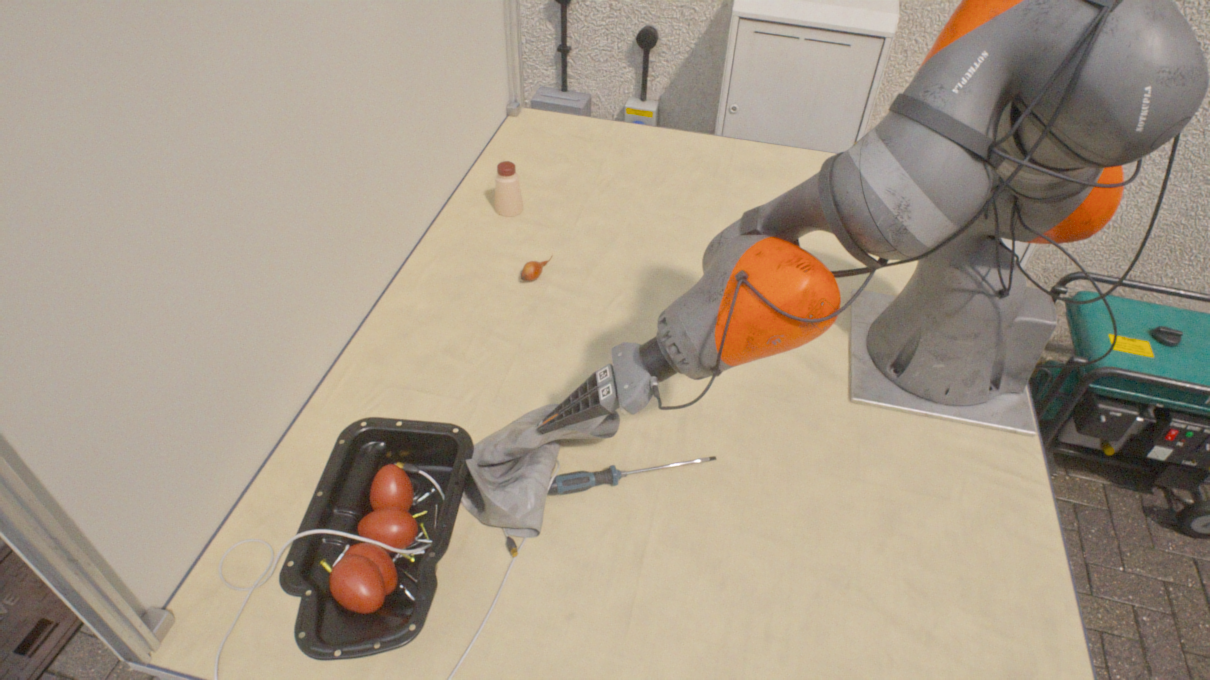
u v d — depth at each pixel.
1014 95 0.730
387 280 1.428
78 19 0.693
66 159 0.708
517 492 1.017
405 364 1.284
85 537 0.813
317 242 1.164
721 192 1.706
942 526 1.090
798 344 0.854
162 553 0.941
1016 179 0.903
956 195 0.724
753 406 1.244
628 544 1.051
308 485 1.101
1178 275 2.310
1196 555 2.090
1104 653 1.880
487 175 1.721
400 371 1.271
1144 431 2.137
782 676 0.926
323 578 0.948
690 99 2.348
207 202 0.908
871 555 1.052
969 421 1.225
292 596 0.903
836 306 0.833
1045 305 1.208
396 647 0.859
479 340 1.332
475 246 1.528
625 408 0.911
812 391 1.273
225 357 0.995
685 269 1.499
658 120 2.423
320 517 0.979
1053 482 2.253
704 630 0.965
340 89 1.149
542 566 1.021
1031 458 1.186
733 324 0.834
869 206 0.745
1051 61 0.663
